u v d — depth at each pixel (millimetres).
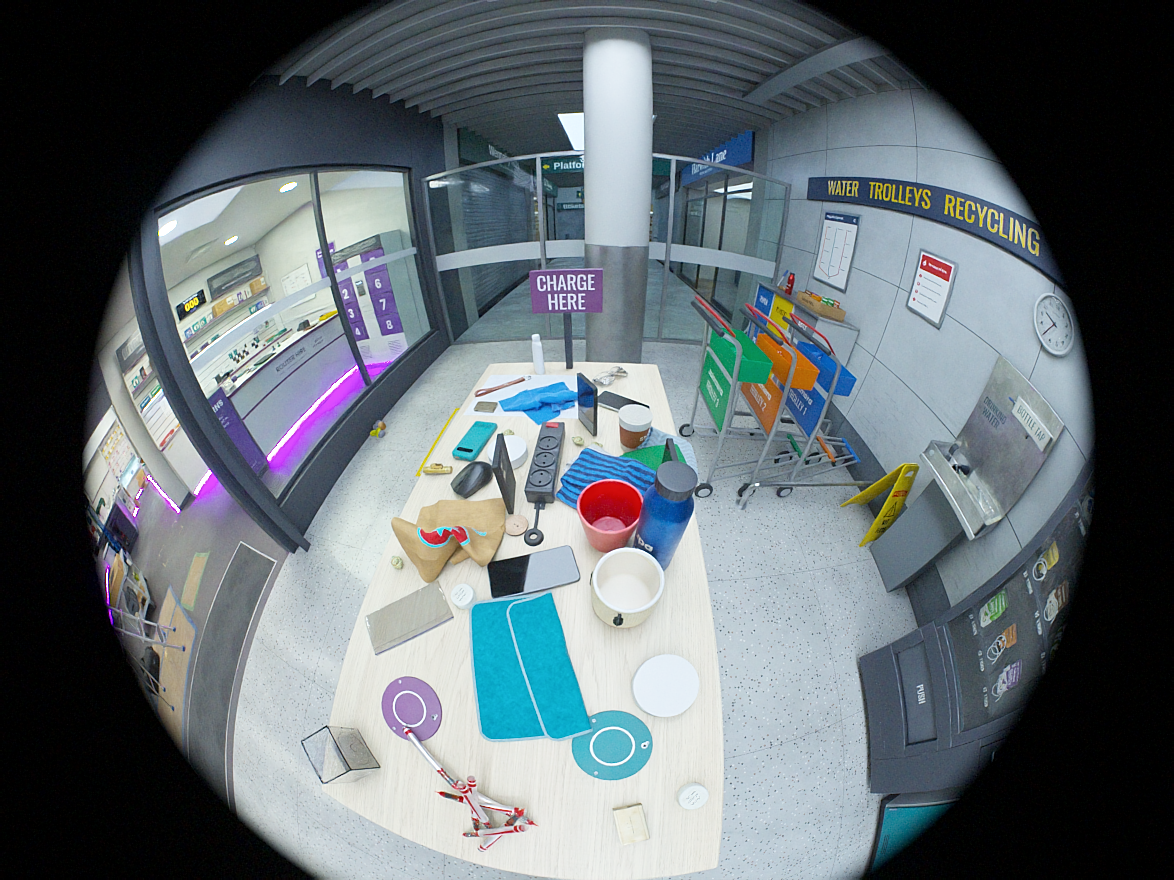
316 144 667
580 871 112
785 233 2336
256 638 837
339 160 975
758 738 760
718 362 3174
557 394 819
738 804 532
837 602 1170
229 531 1340
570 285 798
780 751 683
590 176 1630
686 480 339
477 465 608
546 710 311
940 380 922
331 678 860
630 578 461
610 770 244
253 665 699
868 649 920
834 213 1469
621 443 682
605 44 671
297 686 748
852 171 1019
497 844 141
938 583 833
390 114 1110
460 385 2817
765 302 2413
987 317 441
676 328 3969
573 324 4029
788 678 942
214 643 622
